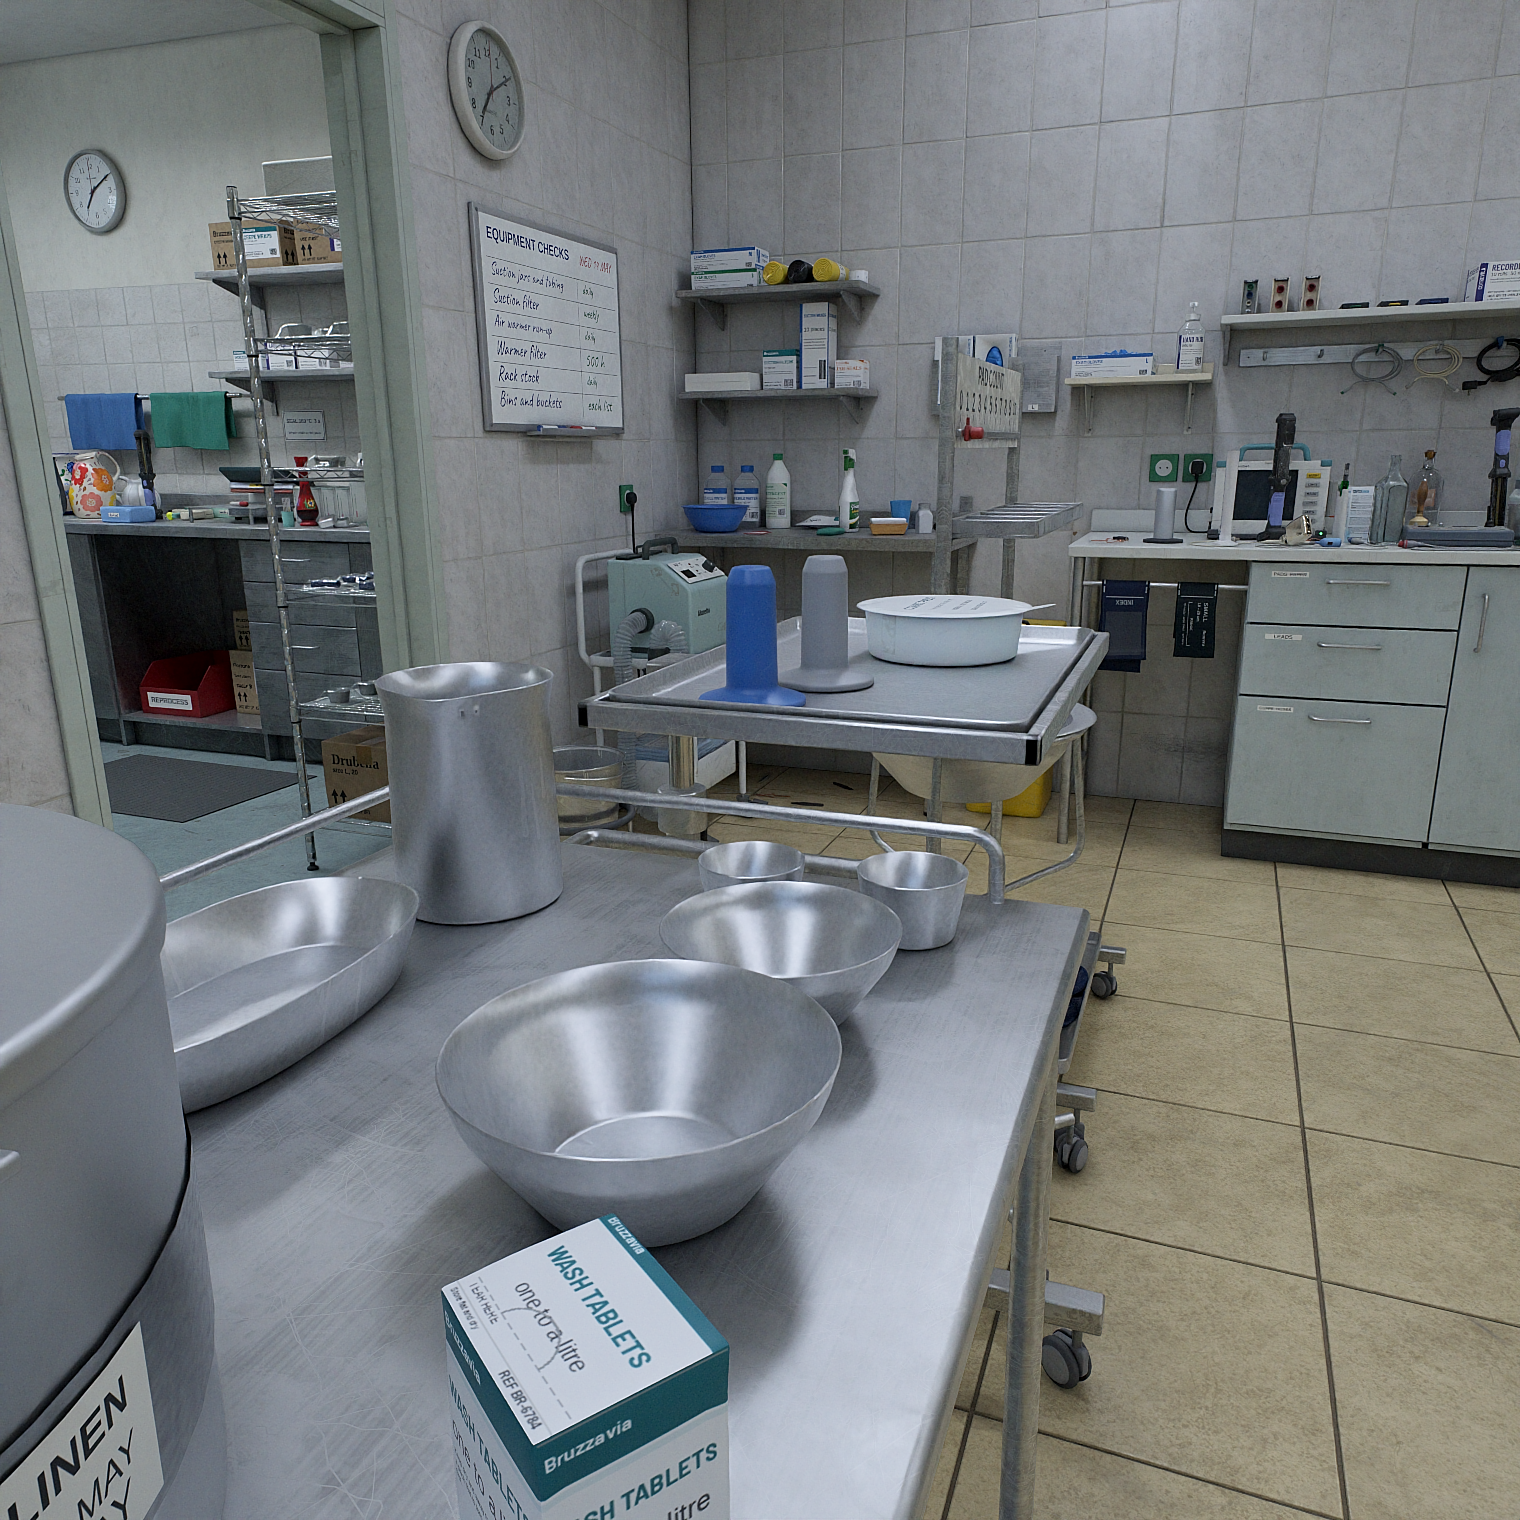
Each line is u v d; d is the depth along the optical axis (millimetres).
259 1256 444
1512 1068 2293
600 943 719
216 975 672
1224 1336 1610
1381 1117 2127
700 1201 418
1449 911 3054
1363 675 3157
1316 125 3389
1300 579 3155
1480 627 3004
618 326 3636
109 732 4944
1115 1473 1399
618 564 3424
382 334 2758
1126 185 3594
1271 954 2800
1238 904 3105
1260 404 3606
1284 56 3378
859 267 3931
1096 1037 2412
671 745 1240
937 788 1520
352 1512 338
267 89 4565
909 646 1187
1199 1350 1585
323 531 4191
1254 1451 1431
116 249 5006
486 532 3108
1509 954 2799
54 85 4913
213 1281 431
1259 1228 1828
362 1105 544
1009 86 3643
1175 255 3592
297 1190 483
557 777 3077
